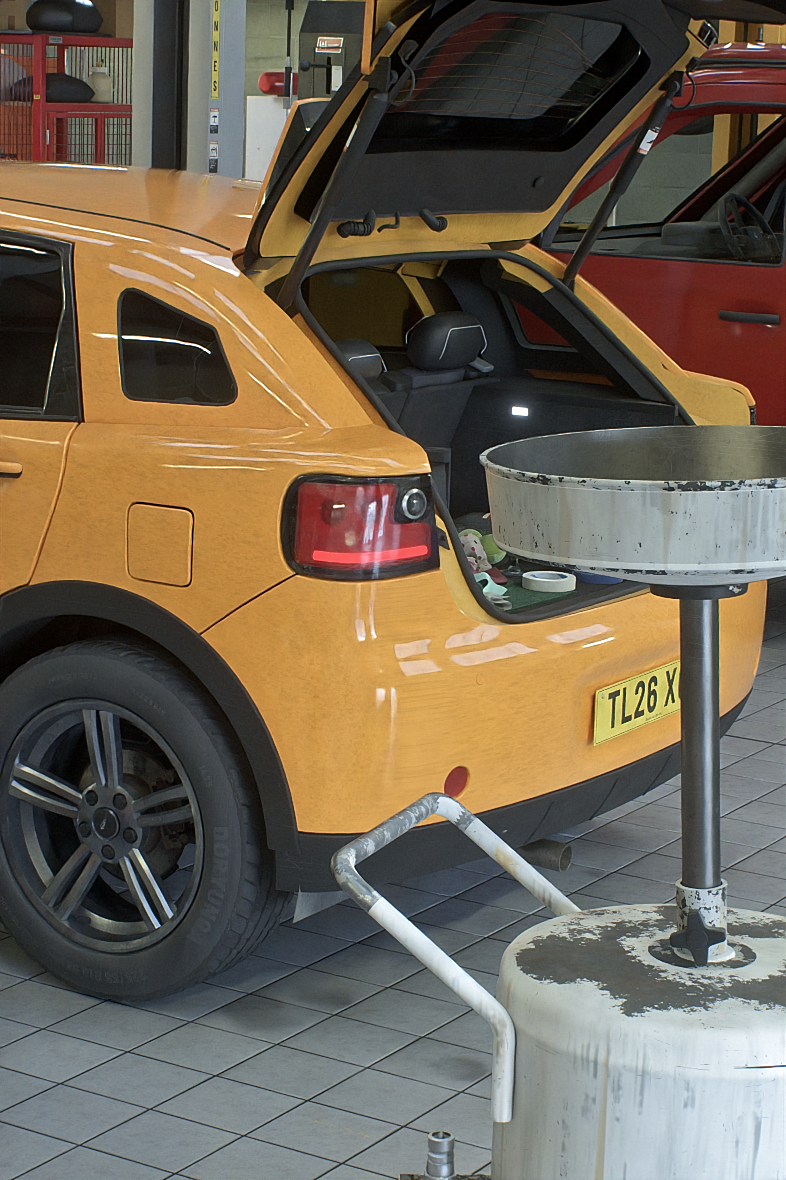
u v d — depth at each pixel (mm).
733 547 2529
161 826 5050
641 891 5920
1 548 5028
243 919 4919
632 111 5846
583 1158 2687
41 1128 4484
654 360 5957
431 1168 2844
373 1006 5129
